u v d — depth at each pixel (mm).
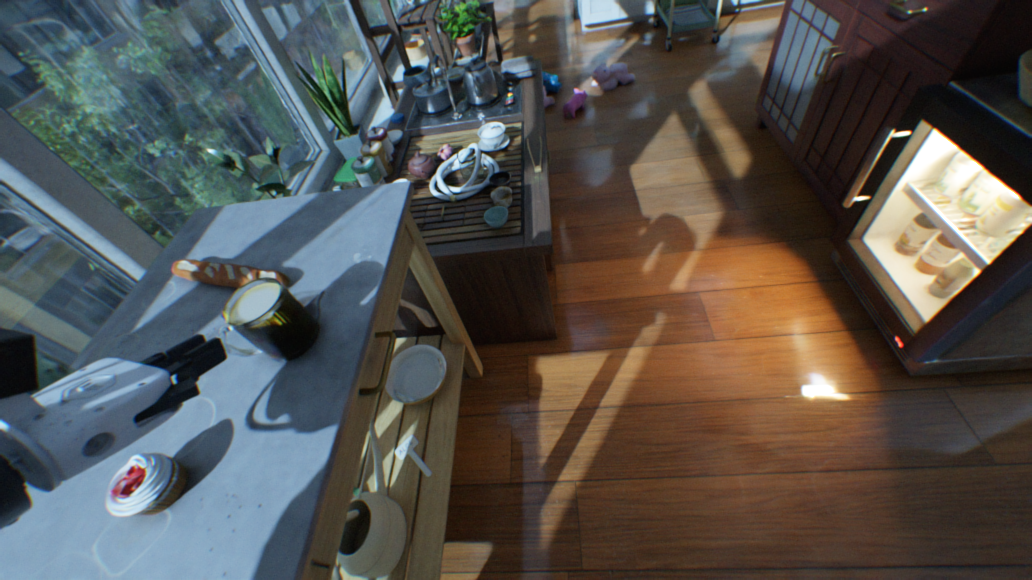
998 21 900
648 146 2068
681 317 1404
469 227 1144
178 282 739
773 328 1326
